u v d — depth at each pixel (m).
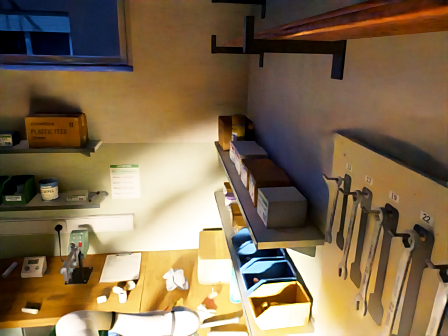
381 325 0.700
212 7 1.989
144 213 2.298
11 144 1.917
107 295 1.932
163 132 2.159
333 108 0.966
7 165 2.090
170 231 2.362
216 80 2.111
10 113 2.007
